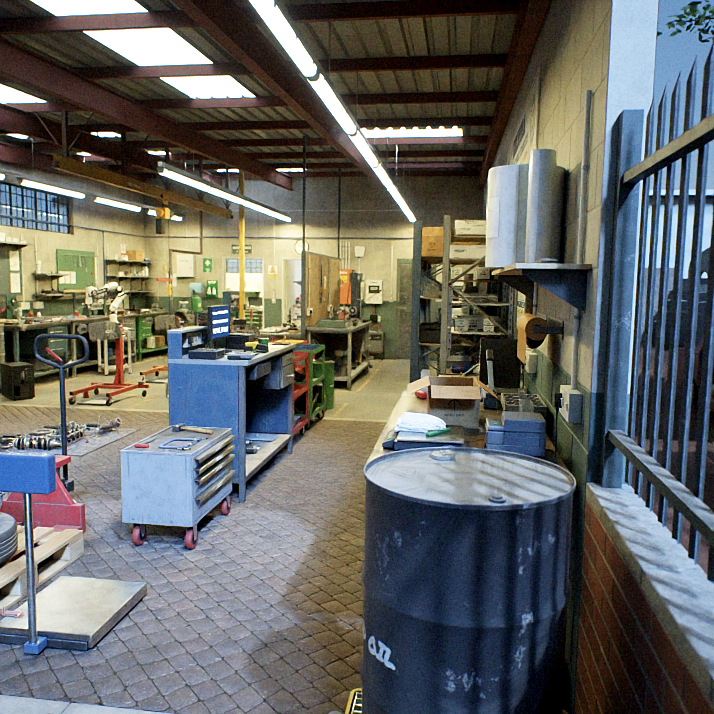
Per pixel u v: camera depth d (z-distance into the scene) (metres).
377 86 6.803
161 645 2.916
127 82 6.737
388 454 2.063
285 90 5.584
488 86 6.899
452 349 8.807
